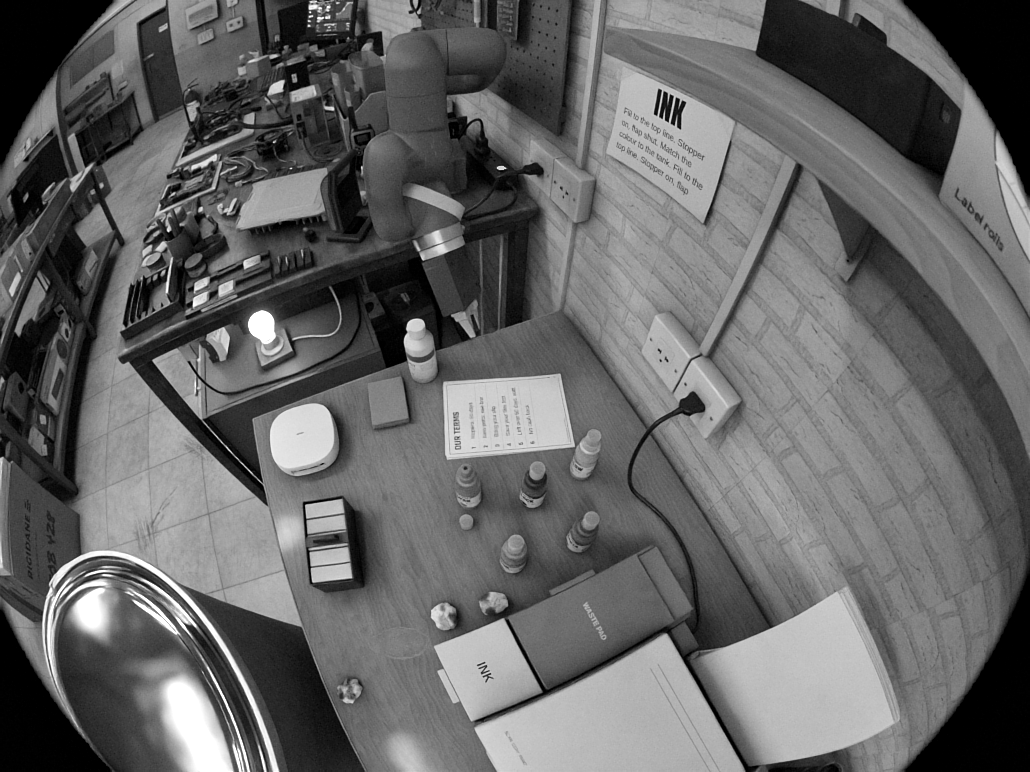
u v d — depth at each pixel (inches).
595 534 23.39
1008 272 3.24
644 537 26.43
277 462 26.86
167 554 50.07
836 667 11.52
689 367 23.07
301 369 40.63
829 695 11.41
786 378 18.08
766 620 23.50
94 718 10.42
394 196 22.30
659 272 24.37
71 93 102.25
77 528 48.21
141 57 126.52
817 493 17.78
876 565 14.44
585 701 15.75
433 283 25.67
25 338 59.71
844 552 16.47
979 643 6.60
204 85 107.39
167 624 16.38
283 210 31.11
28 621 32.52
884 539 13.92
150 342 25.53
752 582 24.32
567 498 27.89
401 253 32.19
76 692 11.00
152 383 28.70
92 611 15.39
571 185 27.03
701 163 17.80
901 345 11.68
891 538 13.50
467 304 26.61
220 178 38.32
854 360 14.09
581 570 25.27
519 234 35.79
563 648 18.31
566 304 36.87
